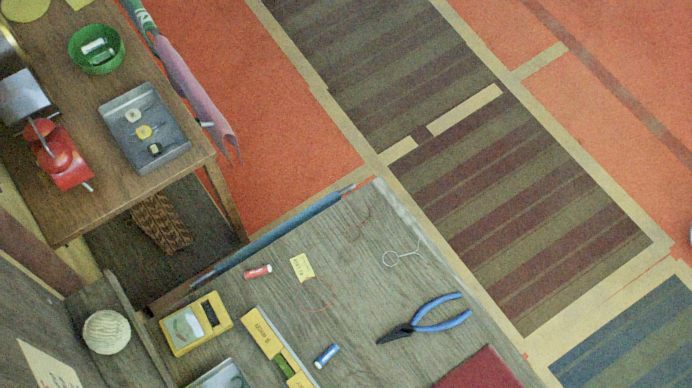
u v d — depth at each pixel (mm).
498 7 2519
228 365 1241
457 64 2420
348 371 1236
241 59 2446
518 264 2113
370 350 1250
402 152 2280
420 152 2279
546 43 2449
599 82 2378
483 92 2370
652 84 2370
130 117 1358
